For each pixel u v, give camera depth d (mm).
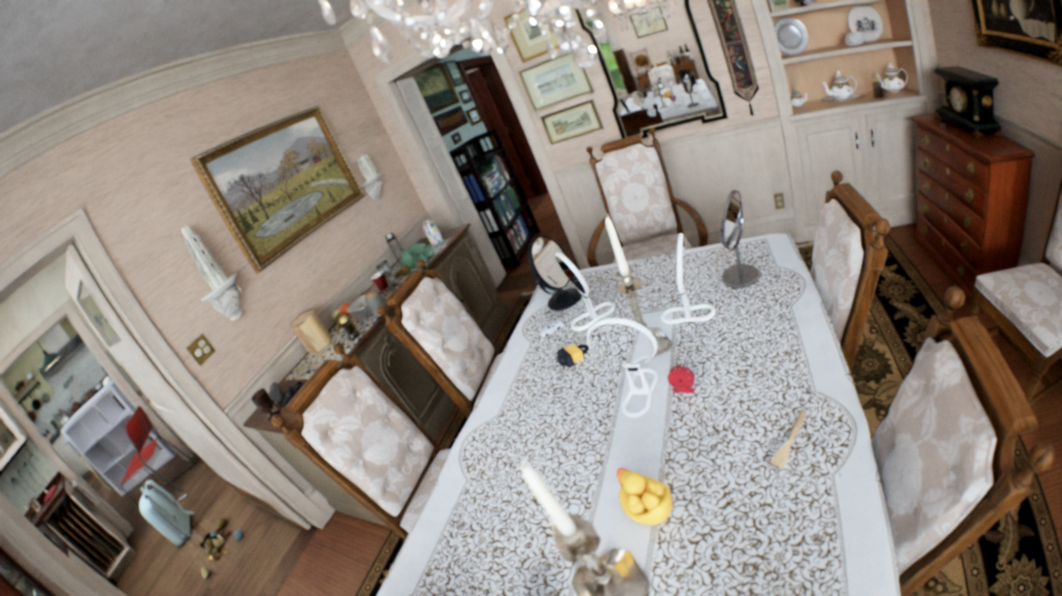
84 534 1877
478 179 3585
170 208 1522
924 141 1569
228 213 1786
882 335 1586
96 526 2022
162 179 1481
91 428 2956
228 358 1737
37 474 1809
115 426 3254
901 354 1448
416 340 1550
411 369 2285
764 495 656
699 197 2605
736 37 1933
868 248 781
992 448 324
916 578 427
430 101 3538
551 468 930
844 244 878
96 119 1135
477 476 991
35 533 731
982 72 1114
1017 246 1147
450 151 3690
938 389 467
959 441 386
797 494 624
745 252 1342
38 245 921
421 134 3055
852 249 838
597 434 965
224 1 1243
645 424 931
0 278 756
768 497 649
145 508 2013
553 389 1167
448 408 2488
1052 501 576
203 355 1613
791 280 1118
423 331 1556
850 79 2030
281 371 2005
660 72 2205
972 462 348
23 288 1971
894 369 1413
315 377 1226
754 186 2430
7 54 446
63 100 922
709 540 634
